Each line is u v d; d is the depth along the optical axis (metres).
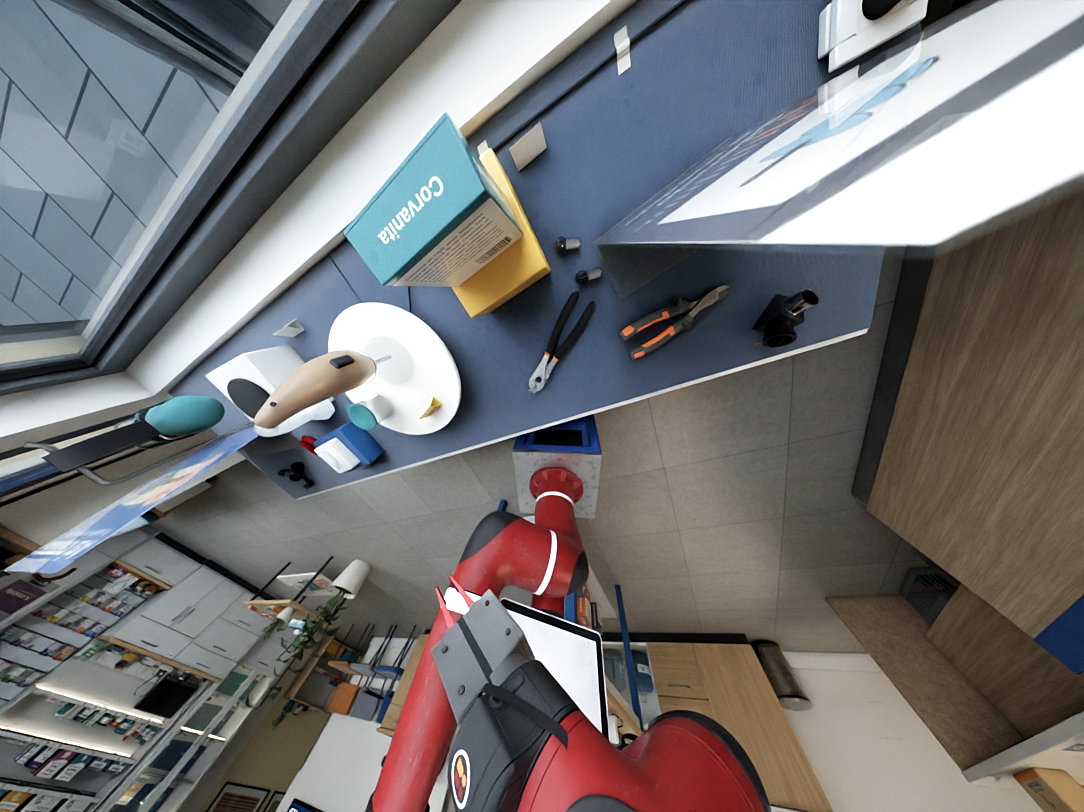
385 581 2.715
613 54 0.283
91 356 0.594
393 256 0.200
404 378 0.510
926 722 1.161
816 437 1.089
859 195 0.069
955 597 1.154
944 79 0.086
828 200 0.079
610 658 2.351
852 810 1.485
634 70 0.290
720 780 0.160
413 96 0.318
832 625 1.816
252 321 0.558
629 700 2.266
